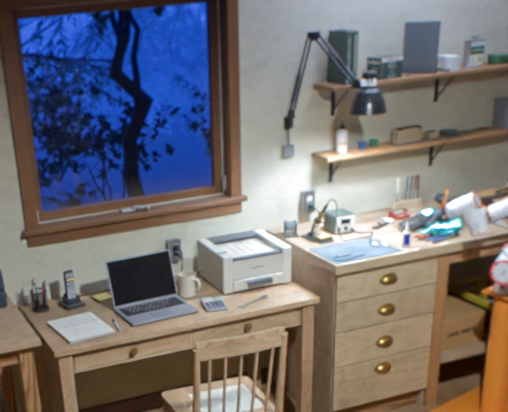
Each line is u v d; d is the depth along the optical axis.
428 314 4.362
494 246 4.348
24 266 4.195
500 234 4.269
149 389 4.745
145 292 4.126
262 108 4.298
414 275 4.226
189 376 4.804
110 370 4.607
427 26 4.291
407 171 4.760
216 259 4.190
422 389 4.588
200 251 4.375
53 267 4.250
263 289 4.236
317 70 4.320
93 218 4.226
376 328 4.278
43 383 4.395
